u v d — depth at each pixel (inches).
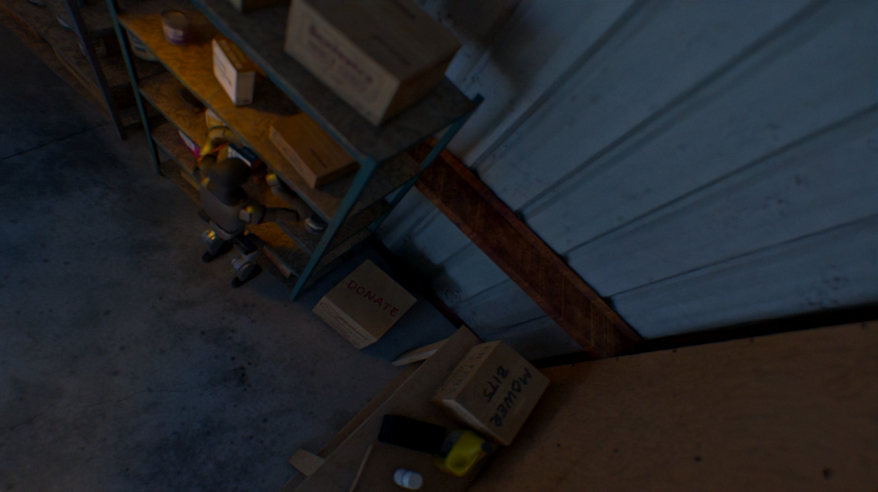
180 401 95.00
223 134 71.99
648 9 50.91
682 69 51.71
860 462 37.66
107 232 101.61
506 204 84.19
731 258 63.71
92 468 85.94
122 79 96.05
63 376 89.30
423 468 74.21
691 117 54.33
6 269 92.29
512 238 85.39
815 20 43.44
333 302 98.84
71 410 87.86
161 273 102.69
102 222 101.99
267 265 107.93
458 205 83.40
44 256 95.48
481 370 73.76
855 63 42.78
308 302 113.09
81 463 85.63
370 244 125.53
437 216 101.00
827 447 40.43
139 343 96.05
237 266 95.20
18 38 106.45
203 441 93.94
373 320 100.72
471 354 81.88
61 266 95.93
